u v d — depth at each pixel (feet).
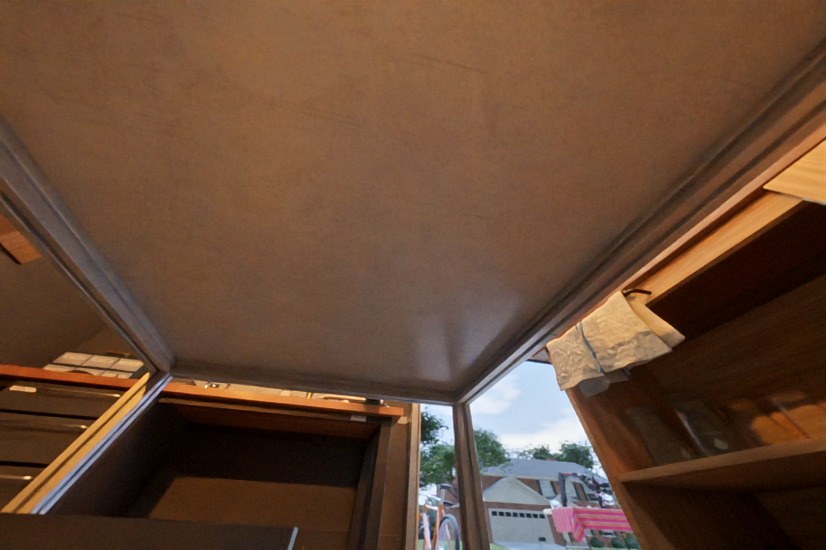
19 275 4.518
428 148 1.183
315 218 1.463
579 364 2.234
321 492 4.682
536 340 2.066
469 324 2.131
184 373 2.644
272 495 4.509
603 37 0.909
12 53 0.989
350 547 4.037
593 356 2.074
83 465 2.007
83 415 3.475
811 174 1.366
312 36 0.930
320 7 0.878
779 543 1.781
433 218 1.440
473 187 1.307
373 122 1.116
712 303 2.289
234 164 1.262
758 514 1.912
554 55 0.946
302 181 1.312
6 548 0.978
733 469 1.466
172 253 1.681
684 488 1.953
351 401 5.971
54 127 1.169
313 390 2.853
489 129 1.122
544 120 1.092
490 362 2.473
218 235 1.568
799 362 2.005
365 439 5.360
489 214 1.412
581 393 2.496
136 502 4.101
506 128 1.117
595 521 10.013
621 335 1.958
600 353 2.018
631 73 0.975
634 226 1.394
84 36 0.948
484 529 2.100
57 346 5.430
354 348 2.459
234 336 2.373
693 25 0.881
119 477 3.584
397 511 4.692
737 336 2.374
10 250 4.288
